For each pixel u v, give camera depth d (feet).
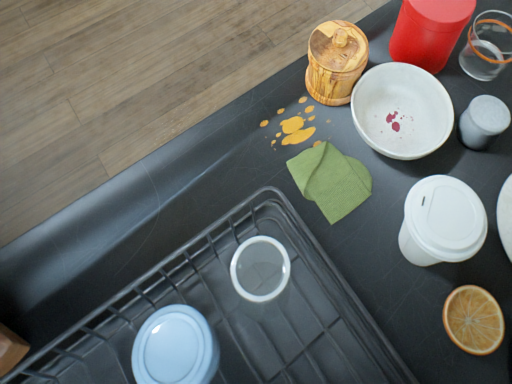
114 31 6.481
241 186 2.394
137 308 2.068
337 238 2.270
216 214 2.314
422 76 2.588
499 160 2.514
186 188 2.380
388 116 2.599
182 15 6.670
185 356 1.670
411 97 2.653
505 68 2.838
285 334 2.033
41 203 5.181
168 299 2.093
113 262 2.181
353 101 2.448
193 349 1.682
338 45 2.405
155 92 5.981
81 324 1.688
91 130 5.671
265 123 2.588
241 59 6.294
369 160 2.492
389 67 2.601
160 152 2.480
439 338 2.054
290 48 6.417
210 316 2.062
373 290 2.150
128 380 1.927
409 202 1.932
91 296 2.101
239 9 6.761
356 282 2.166
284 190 2.390
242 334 2.028
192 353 1.675
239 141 2.528
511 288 2.172
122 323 2.037
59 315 2.057
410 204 1.927
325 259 1.833
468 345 1.969
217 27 6.573
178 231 2.265
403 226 2.099
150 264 2.181
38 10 6.639
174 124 5.747
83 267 2.165
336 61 2.373
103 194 2.351
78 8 6.681
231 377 1.943
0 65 6.128
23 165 5.409
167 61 6.241
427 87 2.596
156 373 1.640
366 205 2.361
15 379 1.928
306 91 2.709
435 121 2.546
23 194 5.229
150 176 2.408
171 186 2.383
